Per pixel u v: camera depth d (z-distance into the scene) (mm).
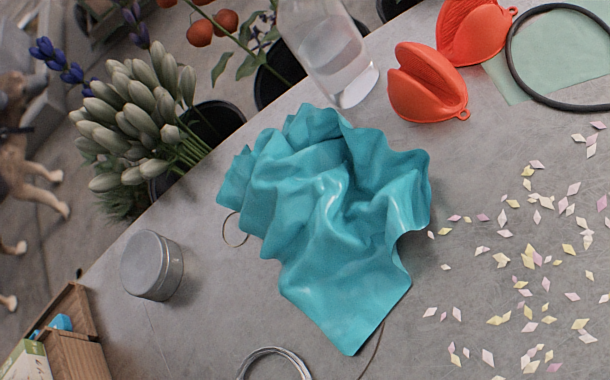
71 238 1378
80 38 1691
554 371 504
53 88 1490
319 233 481
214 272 525
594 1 649
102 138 456
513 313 524
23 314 1267
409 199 515
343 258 515
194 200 553
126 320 499
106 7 1408
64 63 475
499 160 575
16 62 1376
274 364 497
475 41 581
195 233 539
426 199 517
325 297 518
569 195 564
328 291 519
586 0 649
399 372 501
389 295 519
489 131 586
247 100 1557
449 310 523
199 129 773
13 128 1033
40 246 1360
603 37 630
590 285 535
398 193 499
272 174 489
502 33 607
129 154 513
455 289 530
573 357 512
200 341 499
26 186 1173
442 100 591
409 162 540
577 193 565
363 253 514
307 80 607
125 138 552
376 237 523
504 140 583
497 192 563
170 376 483
